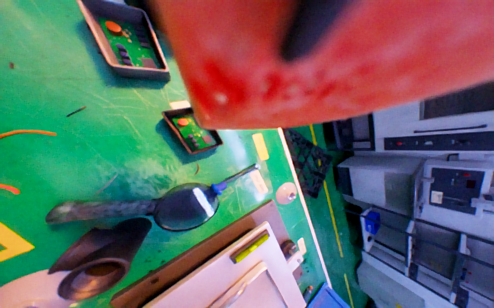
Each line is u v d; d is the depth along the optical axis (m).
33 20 0.121
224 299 0.178
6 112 0.117
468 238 1.364
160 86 0.174
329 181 1.924
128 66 0.139
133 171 0.167
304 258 0.389
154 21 0.156
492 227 1.238
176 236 0.200
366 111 0.062
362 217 1.965
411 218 1.290
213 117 0.068
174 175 0.191
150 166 0.176
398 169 1.316
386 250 2.324
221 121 0.073
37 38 0.123
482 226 1.285
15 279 0.127
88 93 0.142
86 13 0.121
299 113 0.063
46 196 0.133
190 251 0.203
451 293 1.457
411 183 1.159
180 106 0.168
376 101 0.052
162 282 0.185
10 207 0.122
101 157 0.151
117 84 0.153
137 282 0.174
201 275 0.167
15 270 0.127
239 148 0.244
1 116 0.116
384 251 2.369
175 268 0.192
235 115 0.064
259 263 0.214
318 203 1.816
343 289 2.554
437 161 1.278
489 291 1.438
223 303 0.159
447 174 1.186
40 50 0.124
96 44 0.142
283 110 0.059
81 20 0.135
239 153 0.245
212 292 0.177
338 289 2.426
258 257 0.215
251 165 0.261
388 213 1.982
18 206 0.125
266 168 0.282
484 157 1.098
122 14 0.141
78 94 0.138
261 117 0.068
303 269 0.391
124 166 0.162
